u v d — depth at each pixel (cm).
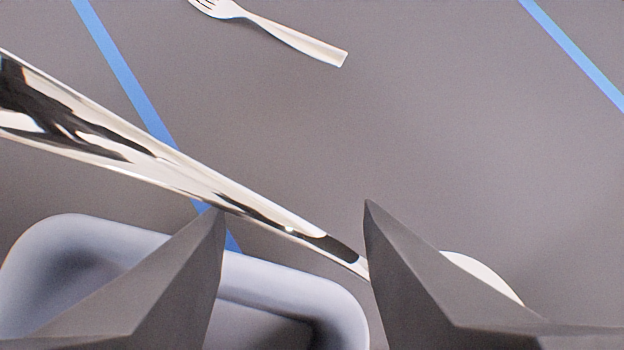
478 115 45.5
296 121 44.3
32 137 10.8
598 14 50.4
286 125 44.2
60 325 7.2
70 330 7.0
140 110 44.0
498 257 40.8
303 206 41.5
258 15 48.3
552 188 43.2
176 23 47.5
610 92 47.1
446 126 44.9
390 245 10.0
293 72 46.2
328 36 47.8
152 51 46.2
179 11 48.0
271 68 46.2
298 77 46.0
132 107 44.0
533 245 41.3
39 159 41.9
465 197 42.5
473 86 46.6
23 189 40.9
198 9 48.2
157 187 41.5
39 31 46.4
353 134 44.2
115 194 41.1
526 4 50.4
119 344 6.6
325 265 39.8
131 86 44.8
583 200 43.0
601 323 39.3
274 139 43.6
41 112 10.9
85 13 47.3
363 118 44.8
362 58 47.1
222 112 44.3
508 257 40.8
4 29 46.3
